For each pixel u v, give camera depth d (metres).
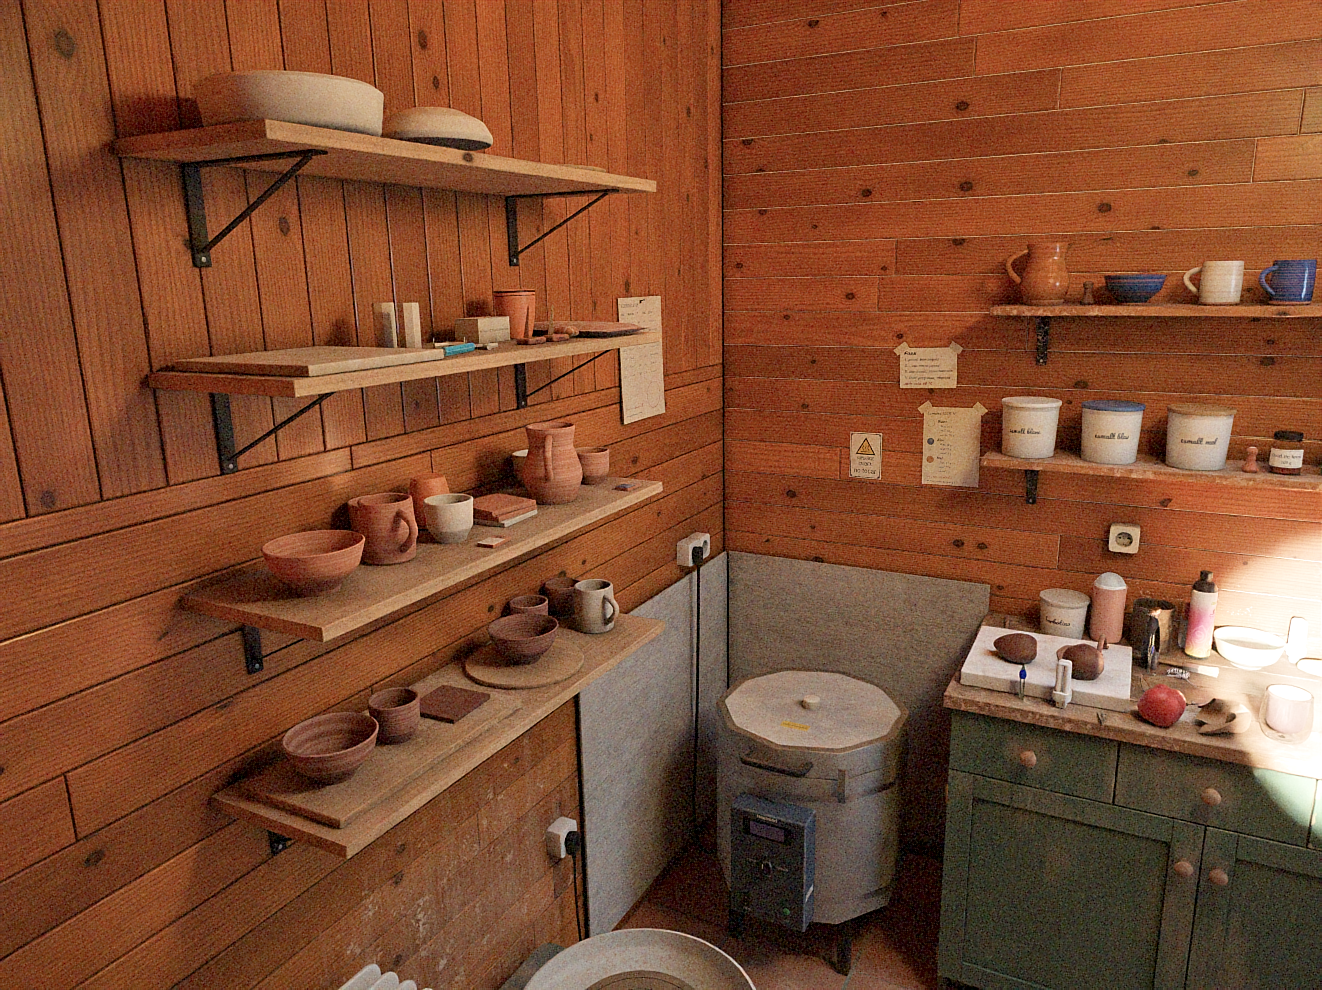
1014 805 2.034
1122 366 2.246
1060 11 2.148
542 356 1.478
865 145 2.415
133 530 1.186
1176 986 1.954
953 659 2.579
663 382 2.399
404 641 1.647
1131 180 2.154
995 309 2.165
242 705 1.357
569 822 2.141
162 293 1.192
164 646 1.239
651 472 2.405
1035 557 2.437
